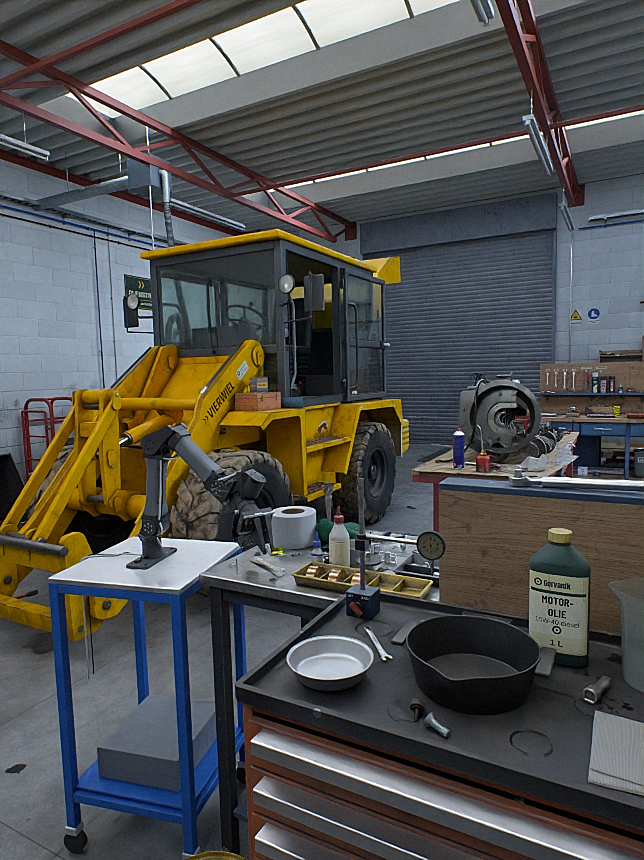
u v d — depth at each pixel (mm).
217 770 1793
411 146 7810
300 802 845
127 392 4273
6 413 7583
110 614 3042
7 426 7600
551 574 977
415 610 1230
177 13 4808
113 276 9100
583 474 6506
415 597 1246
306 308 4059
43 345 8038
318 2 5346
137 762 1709
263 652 2959
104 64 5598
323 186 9884
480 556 1209
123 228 9035
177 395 4419
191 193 9389
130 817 1872
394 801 755
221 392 3829
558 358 9824
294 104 6486
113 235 9078
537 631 1001
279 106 6572
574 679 943
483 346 10364
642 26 5079
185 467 3534
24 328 7778
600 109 6700
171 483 3428
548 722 831
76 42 5080
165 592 1544
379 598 1221
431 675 869
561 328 9753
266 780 892
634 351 9249
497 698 840
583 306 9555
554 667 983
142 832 1809
